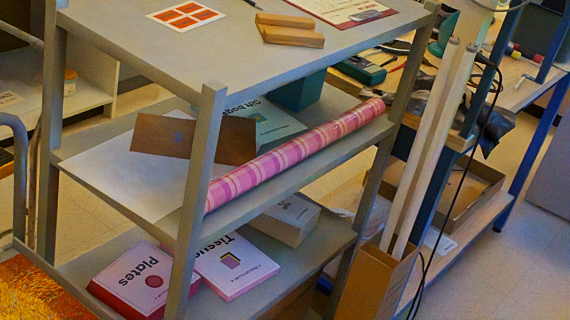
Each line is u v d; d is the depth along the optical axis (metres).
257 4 1.562
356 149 1.796
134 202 1.435
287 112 1.867
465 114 1.999
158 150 1.600
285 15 1.503
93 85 3.367
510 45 2.573
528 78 2.345
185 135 1.674
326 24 1.569
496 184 3.028
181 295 1.422
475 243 3.126
